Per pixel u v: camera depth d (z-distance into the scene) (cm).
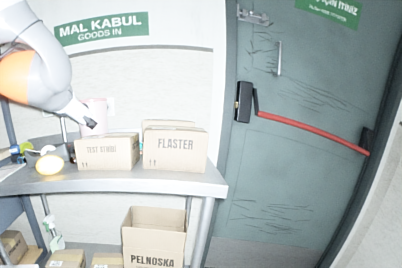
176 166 50.7
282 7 28.7
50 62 27.2
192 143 45.6
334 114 53.1
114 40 53.3
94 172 53.1
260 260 122.7
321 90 48.4
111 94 70.5
